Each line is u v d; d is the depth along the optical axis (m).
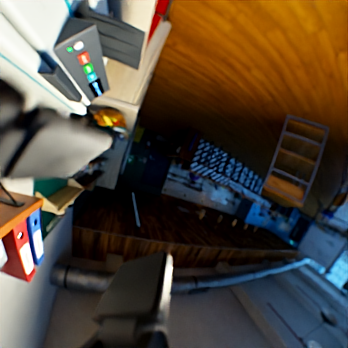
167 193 6.951
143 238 2.438
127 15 0.148
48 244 1.109
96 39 0.126
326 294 3.111
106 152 2.699
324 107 0.566
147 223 3.076
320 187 2.025
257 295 2.769
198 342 1.458
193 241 3.036
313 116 0.740
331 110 0.536
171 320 1.739
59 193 1.092
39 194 0.746
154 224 3.162
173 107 2.126
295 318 2.084
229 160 4.060
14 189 0.513
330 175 1.376
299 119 0.891
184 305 2.089
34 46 0.073
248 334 1.666
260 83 0.790
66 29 0.085
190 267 3.186
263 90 0.854
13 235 0.314
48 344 0.810
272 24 0.267
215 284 2.117
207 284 2.045
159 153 5.219
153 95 1.841
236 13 0.296
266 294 2.869
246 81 0.856
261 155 2.584
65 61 0.136
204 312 2.030
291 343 1.255
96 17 0.111
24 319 0.583
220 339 1.545
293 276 4.374
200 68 0.931
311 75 0.418
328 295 3.019
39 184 0.760
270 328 1.610
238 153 3.341
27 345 0.532
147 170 5.391
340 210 2.211
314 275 5.260
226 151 3.716
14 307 0.501
